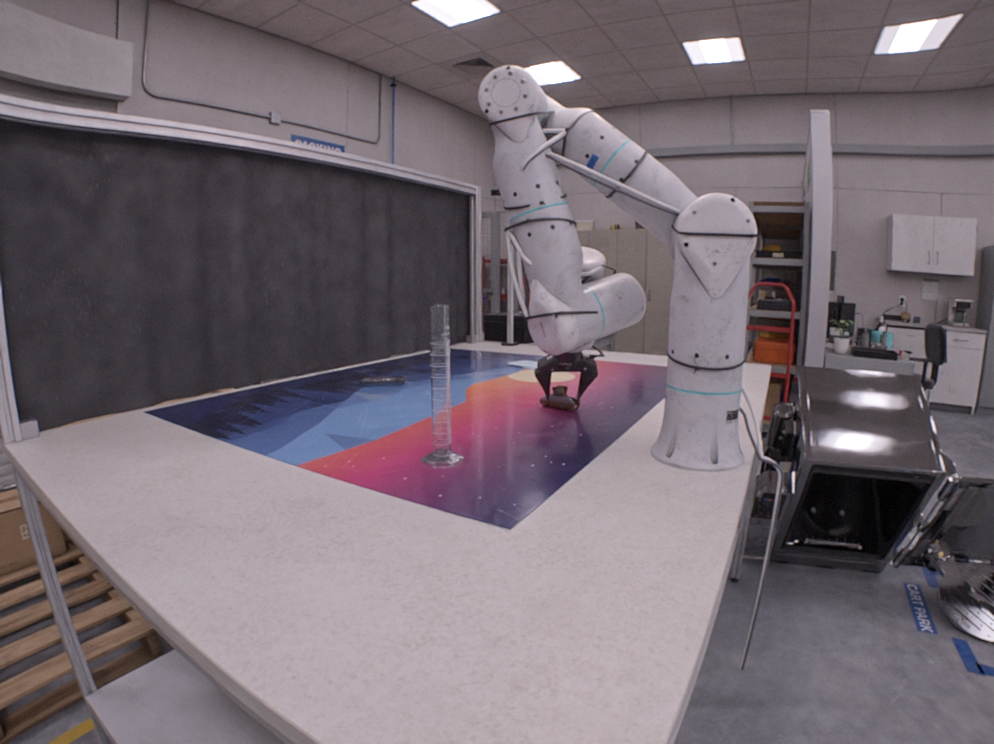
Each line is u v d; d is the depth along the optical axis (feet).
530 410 3.773
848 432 5.312
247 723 3.224
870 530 6.286
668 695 1.088
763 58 14.266
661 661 1.210
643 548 1.801
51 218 2.987
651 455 2.796
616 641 1.303
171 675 3.589
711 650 5.060
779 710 4.060
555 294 2.722
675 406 2.641
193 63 11.208
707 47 14.110
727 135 18.624
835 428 5.403
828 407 5.646
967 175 14.182
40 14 8.072
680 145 19.691
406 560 1.738
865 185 16.234
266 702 1.047
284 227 4.894
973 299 14.796
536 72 17.702
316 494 2.278
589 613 1.434
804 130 17.016
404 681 1.159
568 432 3.223
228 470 2.534
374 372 5.346
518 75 2.457
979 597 4.759
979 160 13.890
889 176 15.680
